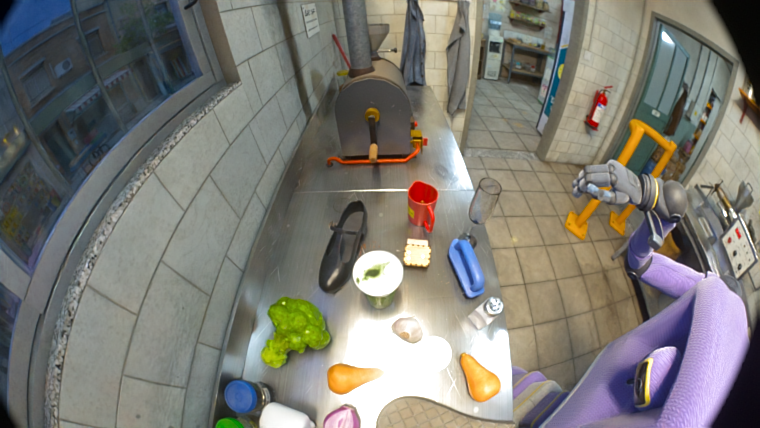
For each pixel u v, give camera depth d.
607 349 0.305
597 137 1.676
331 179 0.833
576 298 1.144
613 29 0.761
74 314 0.108
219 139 0.426
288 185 0.764
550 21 2.671
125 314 0.191
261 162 0.610
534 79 3.804
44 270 0.087
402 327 0.441
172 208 0.309
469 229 0.636
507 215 1.695
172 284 0.297
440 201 0.715
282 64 0.677
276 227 0.677
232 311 0.449
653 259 0.253
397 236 0.649
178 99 0.337
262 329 0.505
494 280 0.526
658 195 0.160
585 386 0.263
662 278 0.208
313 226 0.702
